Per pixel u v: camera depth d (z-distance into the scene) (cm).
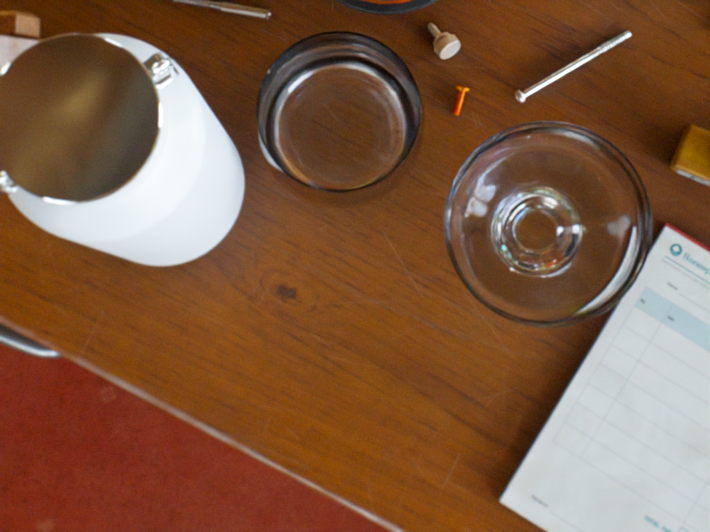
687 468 84.0
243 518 175.1
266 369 84.7
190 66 87.0
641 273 85.4
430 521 83.8
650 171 87.1
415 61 87.5
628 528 83.4
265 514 175.2
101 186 58.7
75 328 84.6
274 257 85.6
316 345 85.0
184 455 175.8
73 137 58.9
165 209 63.9
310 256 85.7
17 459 175.1
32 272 85.0
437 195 86.4
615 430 84.1
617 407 84.3
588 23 88.2
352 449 84.2
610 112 87.5
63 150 58.8
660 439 84.2
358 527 175.4
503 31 87.9
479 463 84.4
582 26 88.1
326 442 84.2
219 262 85.4
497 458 84.4
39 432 175.6
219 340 84.8
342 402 84.6
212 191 70.8
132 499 174.9
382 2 87.0
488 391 85.0
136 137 59.0
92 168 58.8
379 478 84.1
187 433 176.2
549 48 87.9
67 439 175.6
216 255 85.5
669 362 84.8
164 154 63.3
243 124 86.6
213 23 87.4
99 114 59.1
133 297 85.0
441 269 85.8
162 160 63.3
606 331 84.9
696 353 84.9
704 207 86.9
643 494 83.7
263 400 84.4
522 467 83.7
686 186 87.0
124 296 85.0
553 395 85.1
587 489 83.6
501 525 83.9
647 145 87.3
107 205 63.0
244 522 175.0
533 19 88.1
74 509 174.5
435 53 87.6
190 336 84.8
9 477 174.8
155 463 175.6
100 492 174.9
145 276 85.2
